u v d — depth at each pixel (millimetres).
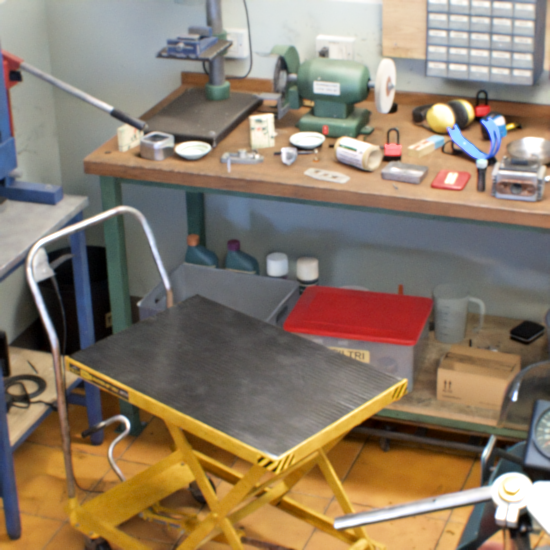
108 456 4042
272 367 3512
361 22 4348
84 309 4205
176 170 3969
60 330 4631
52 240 3682
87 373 3544
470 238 4518
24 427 3945
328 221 4672
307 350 3583
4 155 4002
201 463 4093
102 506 3927
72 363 3575
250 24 4481
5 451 3854
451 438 4385
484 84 4292
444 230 4539
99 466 4306
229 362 3542
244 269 4526
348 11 4348
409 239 4595
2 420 3817
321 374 3474
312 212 4679
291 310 4382
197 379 3471
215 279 4532
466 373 4033
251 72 4548
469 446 4164
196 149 4078
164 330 3702
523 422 3980
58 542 3969
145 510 3954
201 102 4370
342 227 4663
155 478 4047
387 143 3957
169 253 4942
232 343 3627
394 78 4149
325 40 4375
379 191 3790
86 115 4830
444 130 4129
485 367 4058
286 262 4497
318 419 3291
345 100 4106
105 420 4540
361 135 4166
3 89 3975
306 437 3226
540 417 2107
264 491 3935
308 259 4479
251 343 3624
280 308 4293
